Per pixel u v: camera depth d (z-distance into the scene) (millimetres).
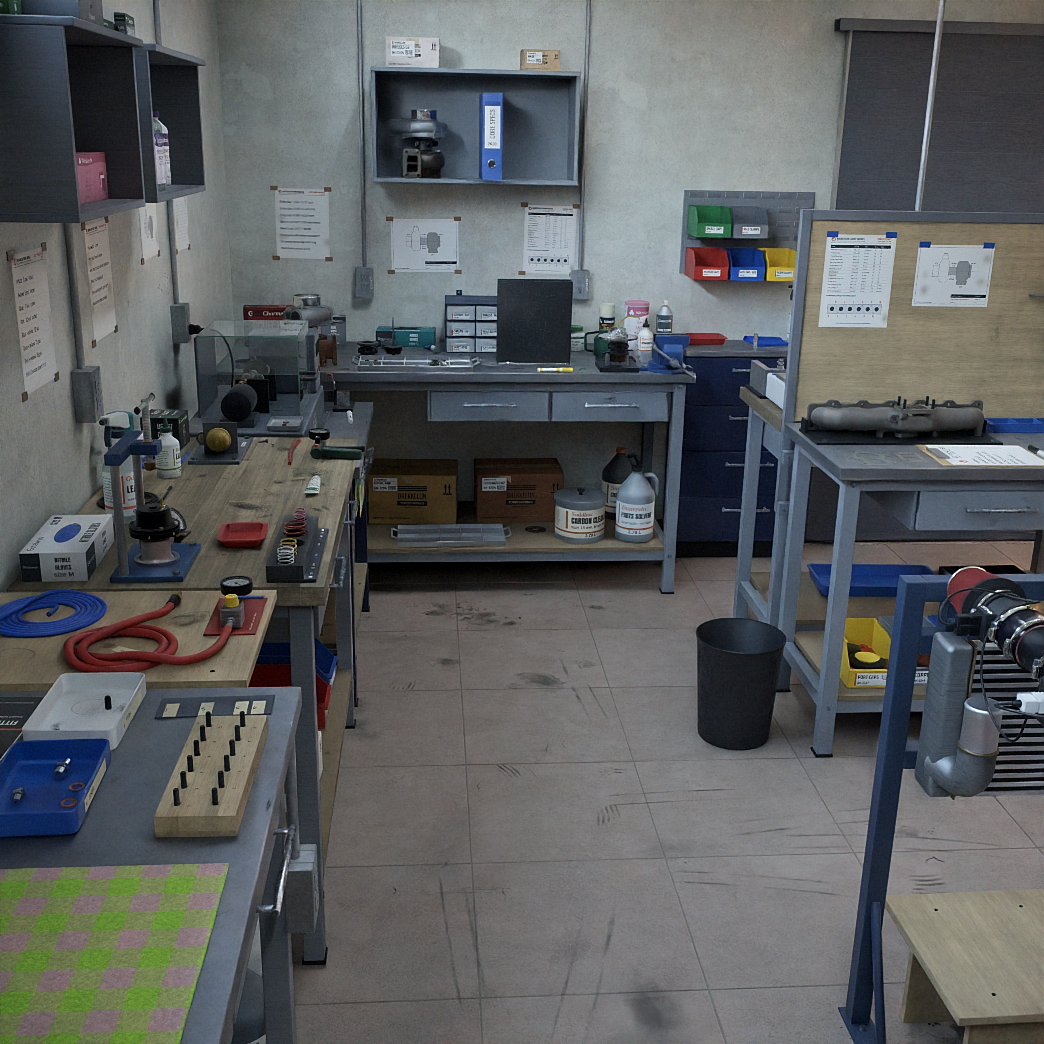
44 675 1921
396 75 4736
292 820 1908
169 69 3187
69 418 2710
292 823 1909
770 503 5105
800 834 3151
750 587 4375
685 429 4975
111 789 1595
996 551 5379
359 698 3855
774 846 3095
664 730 3689
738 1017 2489
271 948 1962
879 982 2358
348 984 2561
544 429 5237
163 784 1610
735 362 4903
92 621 2119
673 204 4982
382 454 5215
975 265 3653
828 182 5004
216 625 2119
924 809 3282
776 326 5176
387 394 5135
